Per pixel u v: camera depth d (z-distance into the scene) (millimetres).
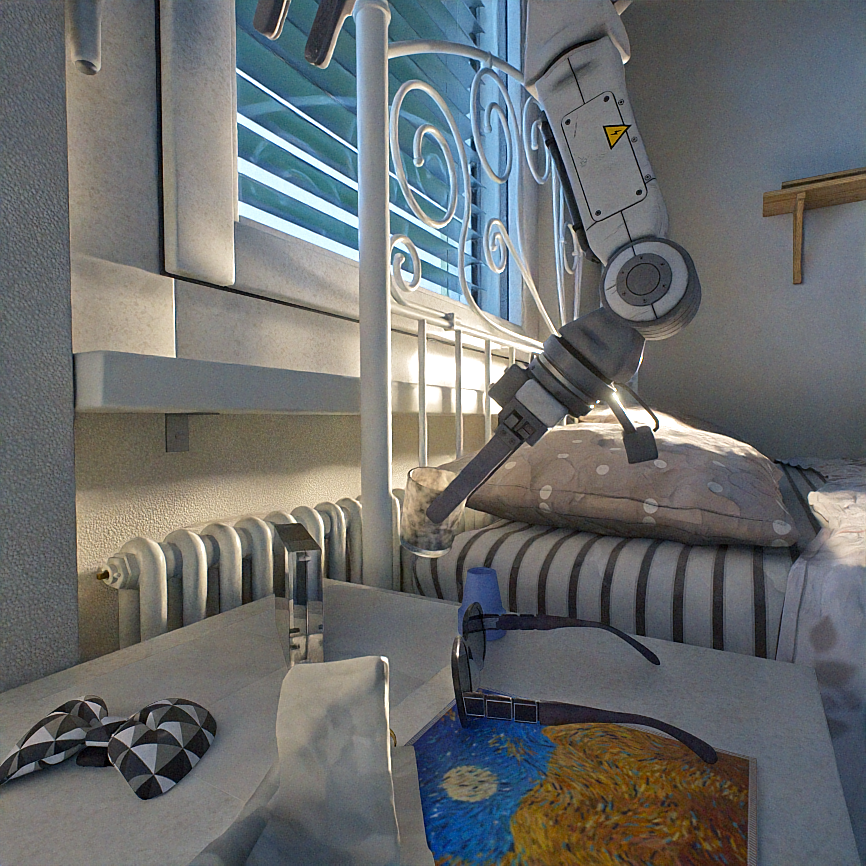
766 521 549
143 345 531
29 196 399
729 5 1922
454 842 233
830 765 288
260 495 748
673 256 385
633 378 2063
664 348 2057
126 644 547
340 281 749
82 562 550
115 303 508
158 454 620
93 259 491
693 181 1993
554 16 436
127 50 516
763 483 636
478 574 461
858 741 424
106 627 571
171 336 557
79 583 548
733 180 1929
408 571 924
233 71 601
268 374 557
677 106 2014
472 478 451
